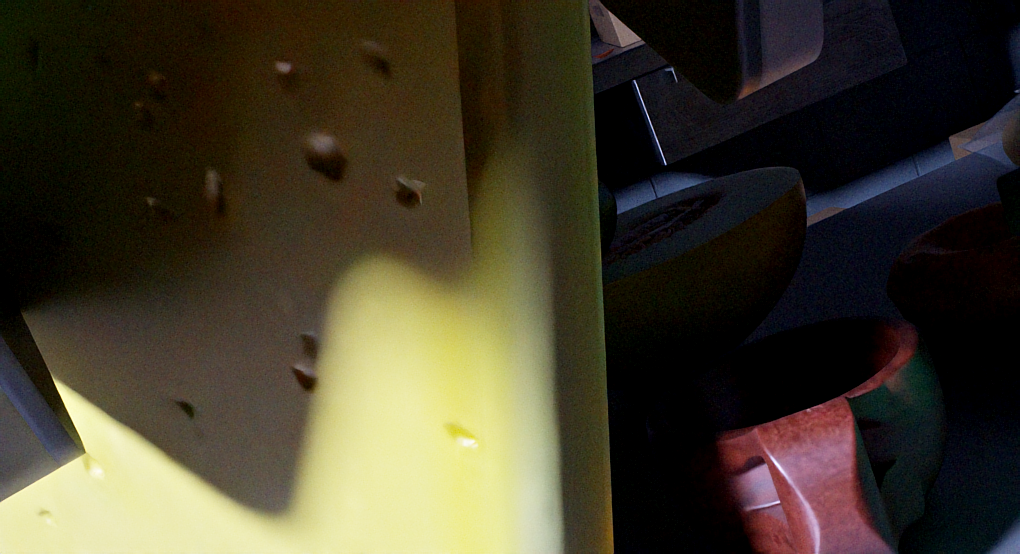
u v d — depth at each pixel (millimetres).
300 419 88
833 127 3064
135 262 87
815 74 2293
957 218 650
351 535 92
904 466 449
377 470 87
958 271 593
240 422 91
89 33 78
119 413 97
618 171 2967
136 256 87
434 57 68
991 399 542
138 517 103
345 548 93
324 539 93
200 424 93
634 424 676
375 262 77
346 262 78
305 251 80
